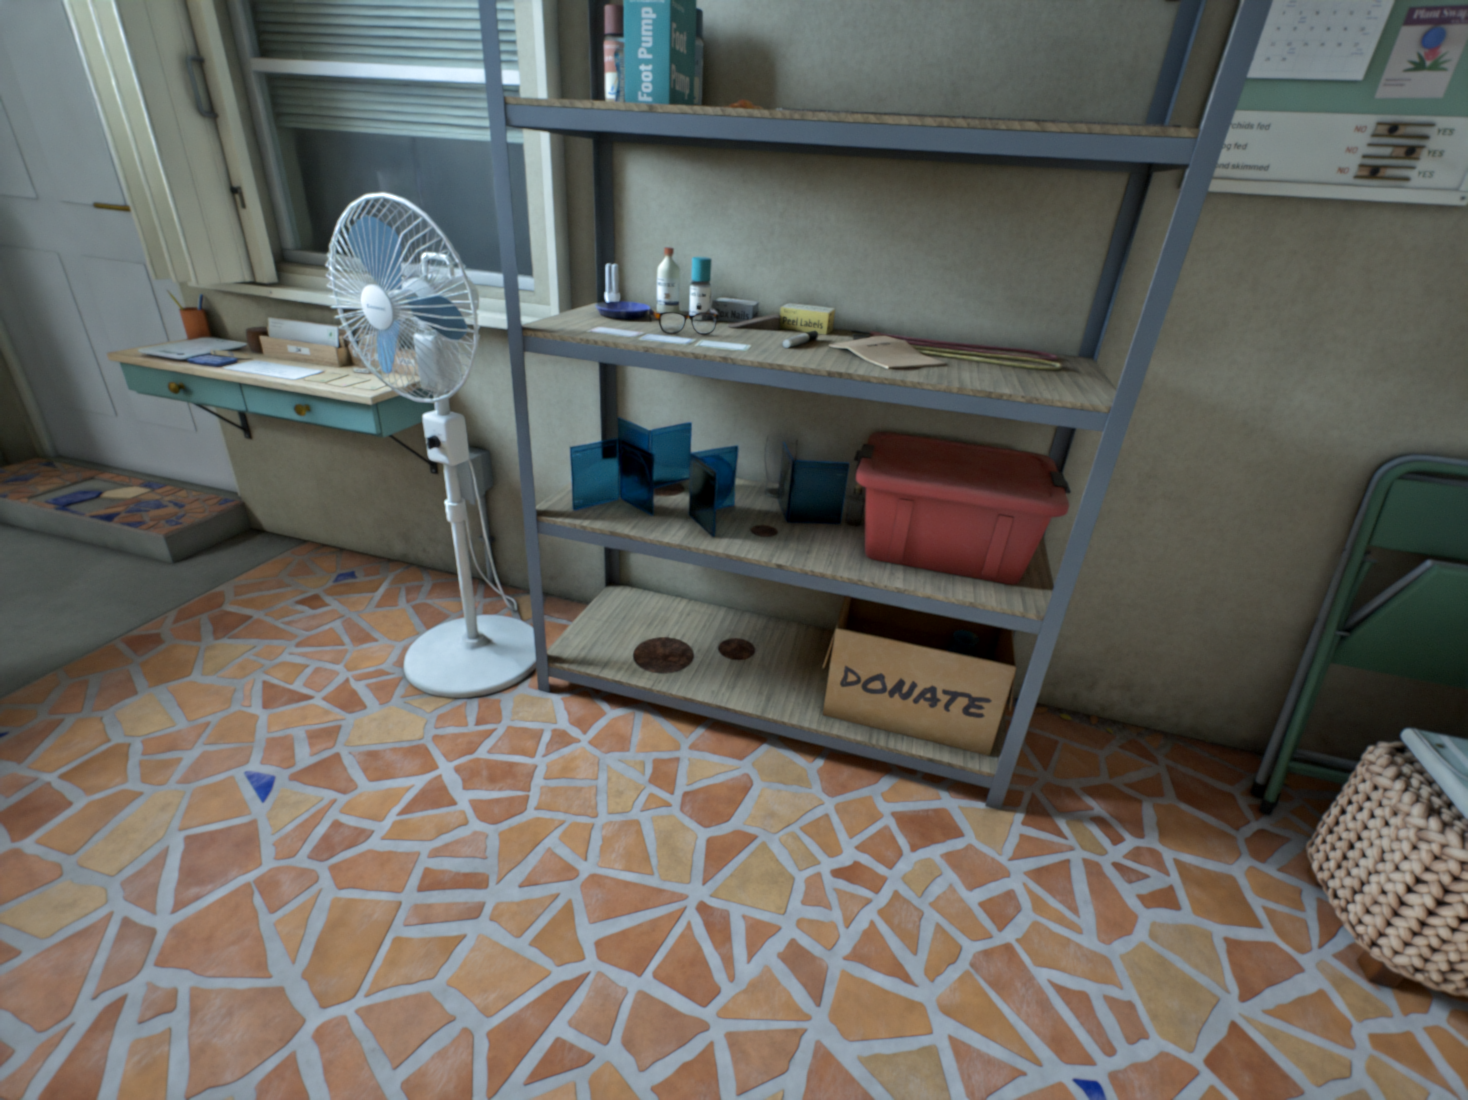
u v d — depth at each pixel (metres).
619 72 1.456
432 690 1.874
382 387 1.931
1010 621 1.442
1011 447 1.730
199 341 2.167
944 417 1.745
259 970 1.230
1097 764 1.809
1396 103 1.276
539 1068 1.123
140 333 2.426
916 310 1.658
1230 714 1.866
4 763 1.597
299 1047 1.131
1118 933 1.395
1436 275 1.371
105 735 1.686
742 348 1.439
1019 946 1.358
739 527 1.689
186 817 1.496
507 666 1.959
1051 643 1.435
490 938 1.304
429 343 1.594
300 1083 1.087
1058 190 1.480
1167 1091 1.154
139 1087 1.072
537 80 1.613
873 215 1.598
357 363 2.101
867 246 1.629
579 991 1.231
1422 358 1.431
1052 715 1.970
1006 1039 1.206
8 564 2.314
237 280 2.037
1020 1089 1.142
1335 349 1.464
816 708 1.778
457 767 1.663
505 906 1.361
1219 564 1.711
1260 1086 1.171
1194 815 1.679
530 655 2.017
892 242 1.611
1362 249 1.384
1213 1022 1.257
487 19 1.234
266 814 1.515
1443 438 1.478
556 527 1.669
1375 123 1.293
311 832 1.483
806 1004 1.236
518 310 1.454
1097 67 1.379
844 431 1.832
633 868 1.452
